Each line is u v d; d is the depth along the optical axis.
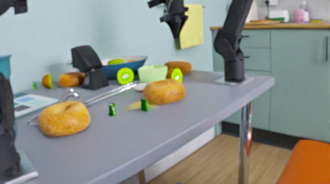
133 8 1.235
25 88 0.880
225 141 1.848
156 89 0.533
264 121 1.626
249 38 1.571
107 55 1.153
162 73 0.793
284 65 1.439
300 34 1.318
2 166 0.259
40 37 0.904
